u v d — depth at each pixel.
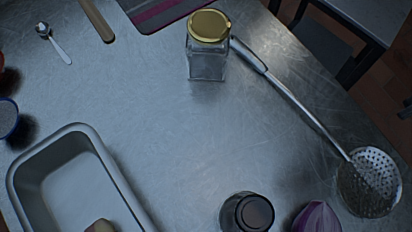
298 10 1.330
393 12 0.764
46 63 0.534
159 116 0.496
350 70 1.294
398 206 0.439
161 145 0.477
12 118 0.453
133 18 0.570
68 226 0.424
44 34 0.555
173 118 0.495
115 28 0.565
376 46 0.749
